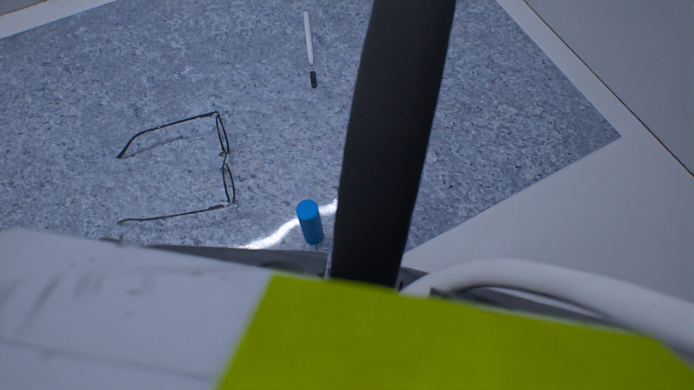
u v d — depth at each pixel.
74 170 0.452
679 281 0.409
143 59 0.518
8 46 0.525
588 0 0.481
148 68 0.513
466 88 0.505
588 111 0.492
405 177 0.068
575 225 0.433
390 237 0.073
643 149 0.472
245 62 0.518
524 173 0.456
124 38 0.533
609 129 0.482
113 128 0.475
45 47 0.525
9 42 0.528
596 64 0.509
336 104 0.493
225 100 0.493
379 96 0.066
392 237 0.073
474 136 0.476
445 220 0.432
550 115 0.489
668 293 0.404
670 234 0.430
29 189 0.442
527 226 0.432
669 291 0.405
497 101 0.497
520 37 0.540
